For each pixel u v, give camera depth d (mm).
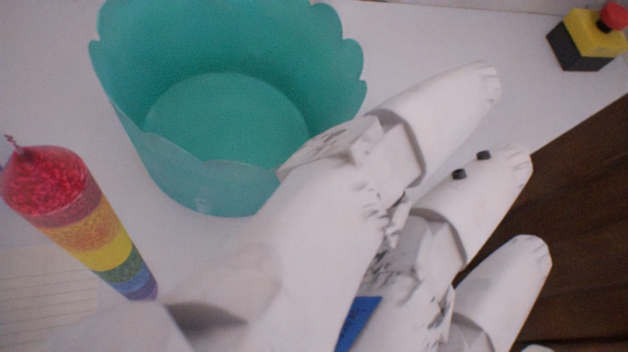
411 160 58
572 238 209
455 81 65
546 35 585
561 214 225
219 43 380
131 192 341
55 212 112
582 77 571
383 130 57
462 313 70
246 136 387
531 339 248
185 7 332
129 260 190
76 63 377
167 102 383
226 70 413
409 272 54
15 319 283
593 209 207
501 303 71
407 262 55
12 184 104
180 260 328
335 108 350
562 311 226
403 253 58
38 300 291
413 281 54
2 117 339
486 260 82
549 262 84
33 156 102
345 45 321
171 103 384
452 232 66
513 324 72
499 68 532
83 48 386
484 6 573
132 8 292
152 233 331
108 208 143
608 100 565
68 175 111
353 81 318
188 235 338
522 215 253
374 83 464
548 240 234
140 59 329
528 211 248
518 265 78
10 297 288
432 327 52
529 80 538
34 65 366
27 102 350
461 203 68
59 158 110
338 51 331
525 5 587
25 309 287
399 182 56
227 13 353
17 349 276
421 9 541
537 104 522
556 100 535
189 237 338
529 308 76
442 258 64
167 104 382
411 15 531
